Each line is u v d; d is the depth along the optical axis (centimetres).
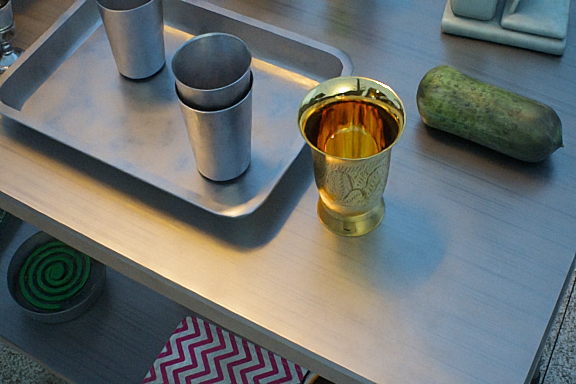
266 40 92.1
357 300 73.8
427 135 85.4
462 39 94.1
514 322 71.7
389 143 72.0
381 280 75.0
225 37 78.2
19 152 86.3
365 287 74.6
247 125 79.1
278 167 79.4
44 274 133.5
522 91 88.8
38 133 87.8
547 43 91.2
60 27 93.8
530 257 75.8
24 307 131.7
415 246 77.1
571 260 75.4
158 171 83.7
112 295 132.9
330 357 70.5
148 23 86.9
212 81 81.2
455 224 78.4
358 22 96.5
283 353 73.0
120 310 131.2
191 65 79.1
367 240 77.7
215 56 79.6
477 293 73.7
